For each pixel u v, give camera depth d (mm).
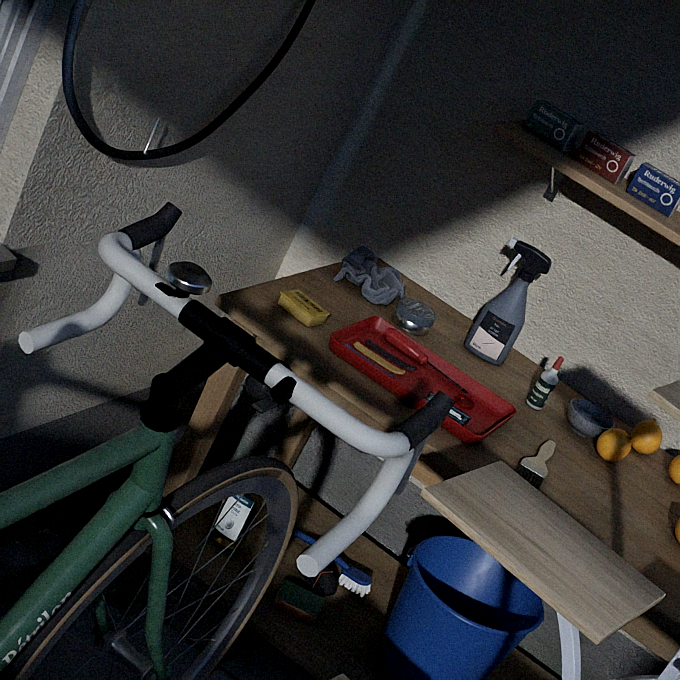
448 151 2763
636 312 2621
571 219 2654
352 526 1350
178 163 2385
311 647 2537
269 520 1831
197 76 2260
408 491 2974
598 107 2577
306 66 2560
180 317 1361
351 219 2914
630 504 2333
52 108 1975
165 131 2283
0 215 2069
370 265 2694
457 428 2258
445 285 2828
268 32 2364
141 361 2737
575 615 1518
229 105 2370
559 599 1534
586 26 2556
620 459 2434
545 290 2713
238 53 2324
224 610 2845
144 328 2660
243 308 2359
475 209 2758
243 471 1586
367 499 1380
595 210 2624
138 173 2293
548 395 2504
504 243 2739
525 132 2537
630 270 2610
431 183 2798
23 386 2397
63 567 1340
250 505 2650
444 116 2752
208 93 2324
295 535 2828
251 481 1631
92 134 2049
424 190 2810
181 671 2612
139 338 2668
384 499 1380
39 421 2525
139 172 2293
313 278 2612
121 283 1502
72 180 2137
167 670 1662
